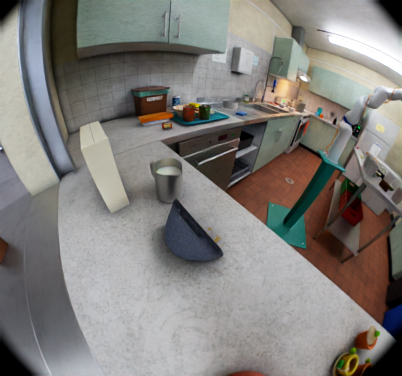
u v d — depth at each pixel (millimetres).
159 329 166
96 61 617
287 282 235
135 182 446
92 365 73
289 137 2335
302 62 1687
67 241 259
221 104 1497
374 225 1274
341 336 96
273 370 91
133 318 174
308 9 696
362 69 1259
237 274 258
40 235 244
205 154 985
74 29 364
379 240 1040
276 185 1915
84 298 176
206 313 197
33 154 290
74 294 174
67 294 167
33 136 266
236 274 258
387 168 1135
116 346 122
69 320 127
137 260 266
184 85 1181
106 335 133
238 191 1778
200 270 264
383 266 717
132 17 394
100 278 218
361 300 559
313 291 206
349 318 121
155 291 222
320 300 185
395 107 938
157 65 914
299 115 2009
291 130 2212
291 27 1386
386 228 524
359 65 1268
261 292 225
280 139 2012
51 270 191
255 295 221
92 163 248
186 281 244
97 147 240
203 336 162
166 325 174
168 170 385
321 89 2225
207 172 1122
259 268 266
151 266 260
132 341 138
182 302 211
